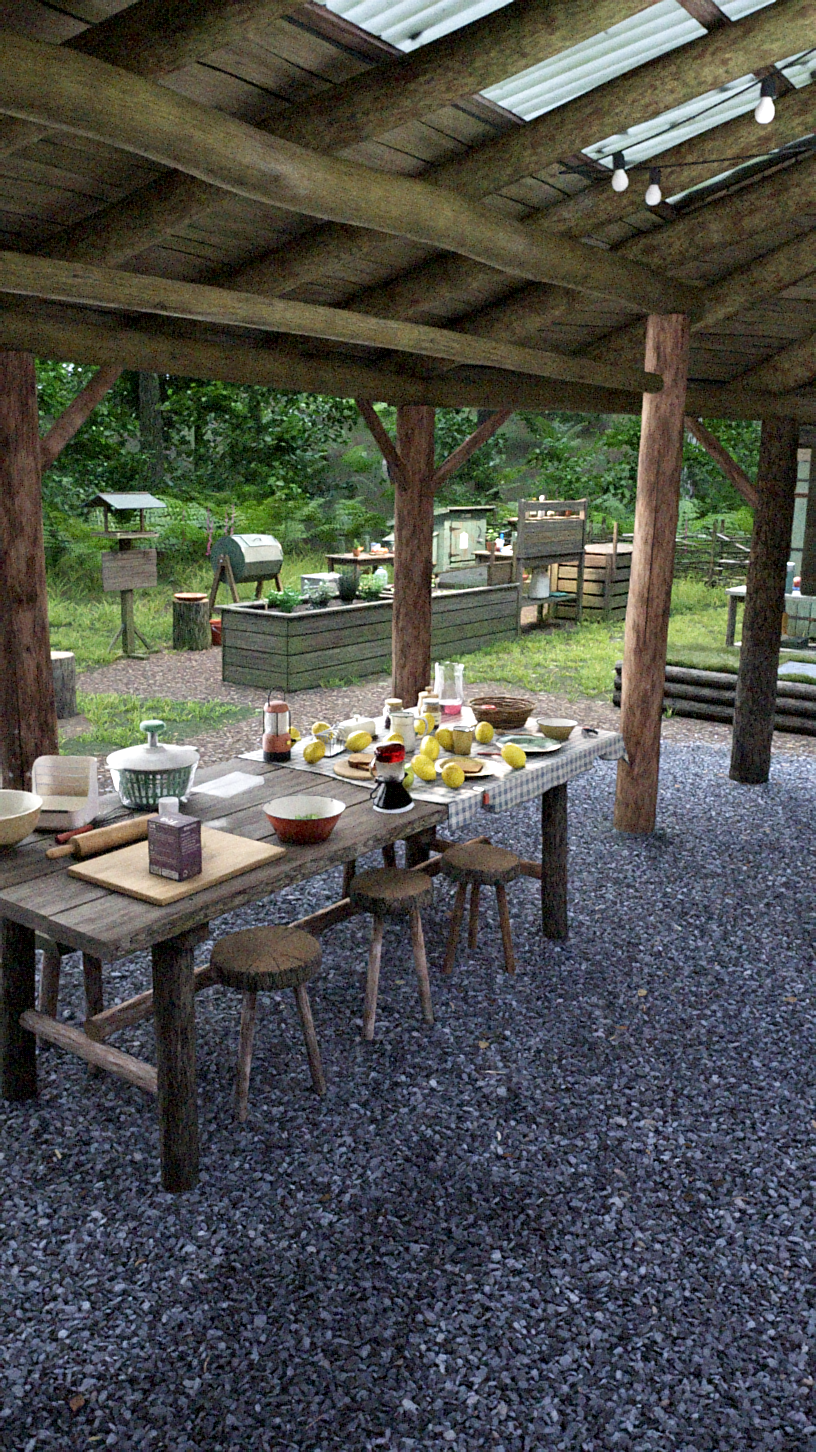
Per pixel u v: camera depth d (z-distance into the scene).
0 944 2.906
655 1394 2.050
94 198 3.591
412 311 4.791
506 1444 1.943
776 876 4.811
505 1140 2.861
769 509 5.909
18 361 3.923
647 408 4.948
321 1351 2.174
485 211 3.520
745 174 4.194
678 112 3.572
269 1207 2.588
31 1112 2.932
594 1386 2.078
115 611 12.277
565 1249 2.466
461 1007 3.629
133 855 2.683
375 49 2.863
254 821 3.028
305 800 2.998
